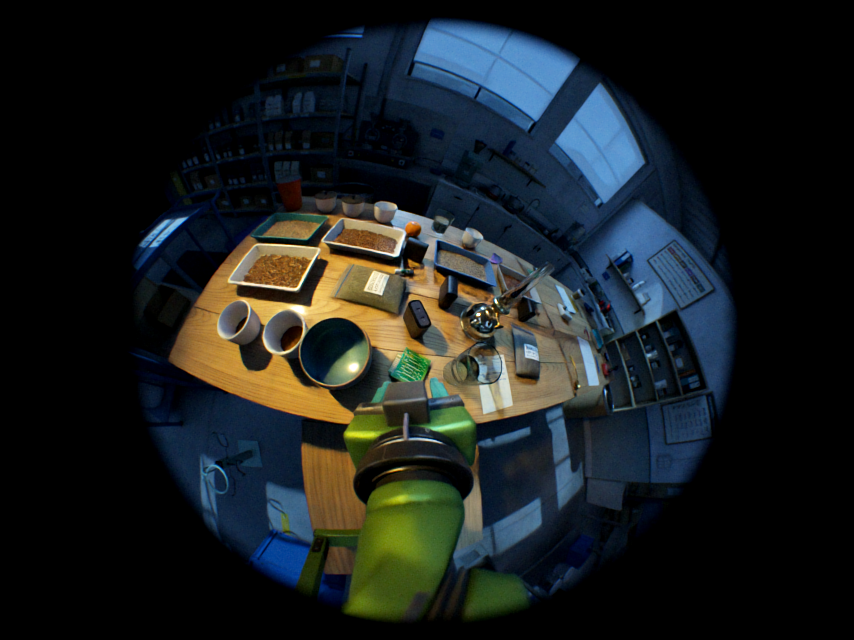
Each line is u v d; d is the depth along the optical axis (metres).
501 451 1.105
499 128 0.909
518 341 0.439
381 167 1.043
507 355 0.424
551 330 0.586
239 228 1.062
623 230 1.274
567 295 0.905
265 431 0.593
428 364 0.324
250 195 0.987
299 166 0.936
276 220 0.334
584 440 1.481
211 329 0.161
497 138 1.022
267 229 0.309
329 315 0.300
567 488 1.020
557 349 0.545
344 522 0.189
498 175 1.441
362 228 0.439
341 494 0.234
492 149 1.045
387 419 0.090
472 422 0.093
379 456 0.057
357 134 0.967
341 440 0.313
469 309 0.400
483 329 0.372
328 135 0.792
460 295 0.463
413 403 0.093
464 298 0.463
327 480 0.242
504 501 0.848
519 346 0.429
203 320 0.154
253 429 0.553
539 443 1.251
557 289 0.835
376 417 0.102
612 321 1.556
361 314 0.329
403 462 0.060
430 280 0.448
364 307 0.339
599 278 1.806
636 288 1.132
